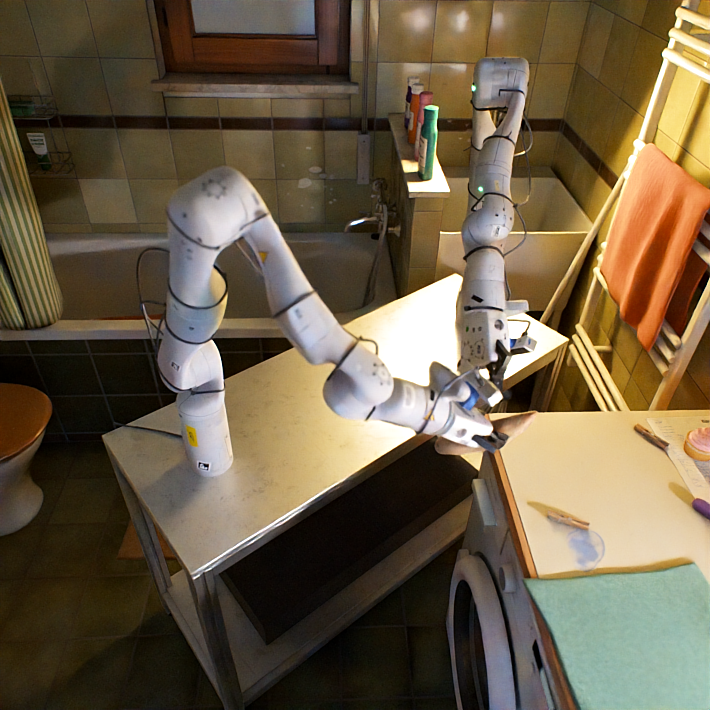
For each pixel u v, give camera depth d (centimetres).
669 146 164.7
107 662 175.1
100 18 208.4
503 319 109.9
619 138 192.4
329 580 169.1
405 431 140.8
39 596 190.1
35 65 216.8
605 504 112.1
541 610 95.4
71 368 216.1
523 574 103.7
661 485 115.9
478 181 116.7
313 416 144.0
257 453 134.6
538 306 225.2
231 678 143.1
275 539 178.9
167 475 129.3
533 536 106.4
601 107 204.7
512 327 173.6
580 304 223.0
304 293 81.4
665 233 144.6
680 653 90.9
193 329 95.6
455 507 201.3
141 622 184.3
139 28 210.8
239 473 130.1
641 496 113.8
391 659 177.2
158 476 129.0
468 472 200.2
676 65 148.7
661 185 147.3
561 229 233.7
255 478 129.1
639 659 90.1
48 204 250.0
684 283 145.3
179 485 127.3
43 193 246.9
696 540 106.6
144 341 210.1
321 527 182.4
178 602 173.8
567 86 229.8
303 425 141.6
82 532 208.2
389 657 177.6
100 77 220.2
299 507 123.8
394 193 234.2
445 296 185.4
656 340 151.8
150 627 183.1
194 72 229.5
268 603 163.5
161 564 169.4
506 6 211.8
